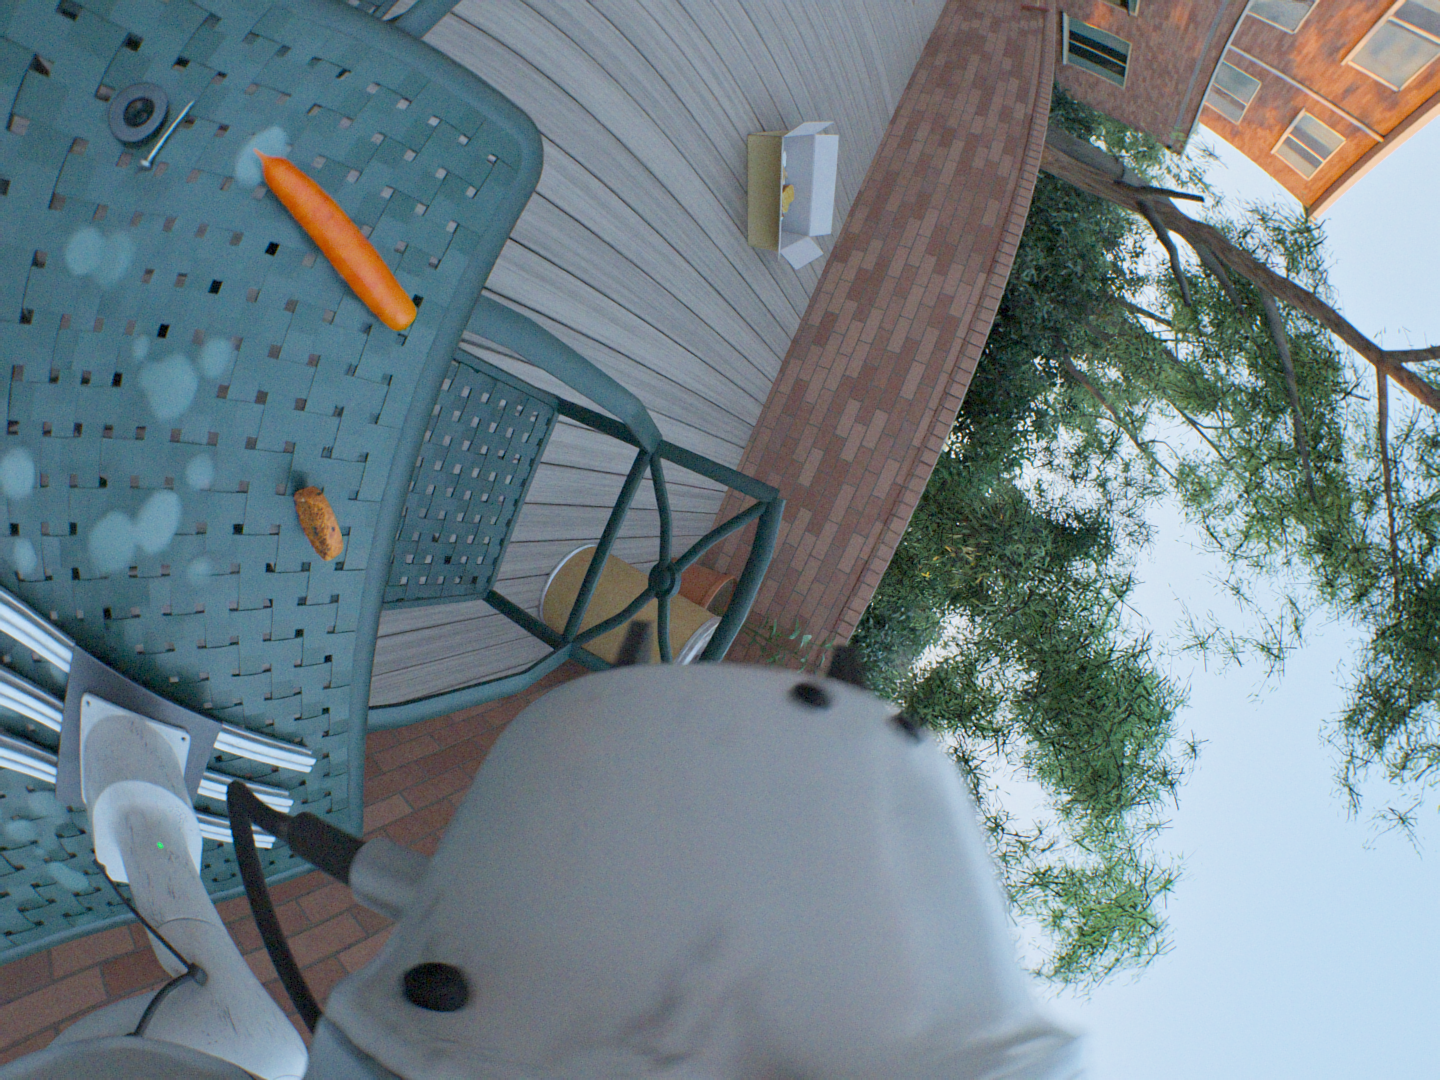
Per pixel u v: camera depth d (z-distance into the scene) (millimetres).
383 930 685
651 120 1032
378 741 1200
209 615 231
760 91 1261
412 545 720
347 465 310
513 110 249
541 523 1604
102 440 98
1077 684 3939
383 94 156
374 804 994
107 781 77
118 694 127
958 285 2211
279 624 299
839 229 2426
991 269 2109
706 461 816
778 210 1583
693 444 2264
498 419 765
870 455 2516
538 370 1267
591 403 1532
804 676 61
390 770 1130
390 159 202
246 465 230
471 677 1617
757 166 1467
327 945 552
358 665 394
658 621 866
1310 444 1588
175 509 181
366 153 183
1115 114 4452
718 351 2040
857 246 2422
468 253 308
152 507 160
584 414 856
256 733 291
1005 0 1332
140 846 79
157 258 83
